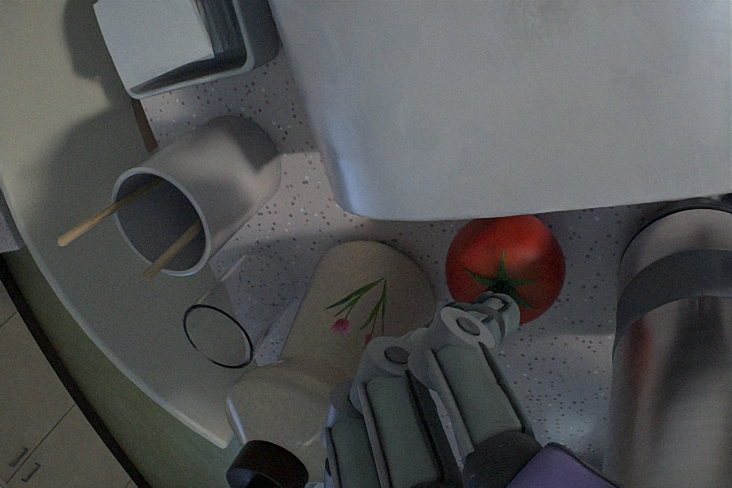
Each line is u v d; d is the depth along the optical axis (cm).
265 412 22.6
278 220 34.2
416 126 18.3
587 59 15.3
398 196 20.1
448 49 16.5
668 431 16.1
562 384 33.6
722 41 13.6
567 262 29.3
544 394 34.4
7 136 34.4
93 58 39.4
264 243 35.5
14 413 174.4
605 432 34.5
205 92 31.2
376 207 21.0
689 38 13.9
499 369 10.9
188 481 217.4
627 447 17.2
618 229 27.4
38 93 35.8
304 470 22.2
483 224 26.4
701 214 23.2
